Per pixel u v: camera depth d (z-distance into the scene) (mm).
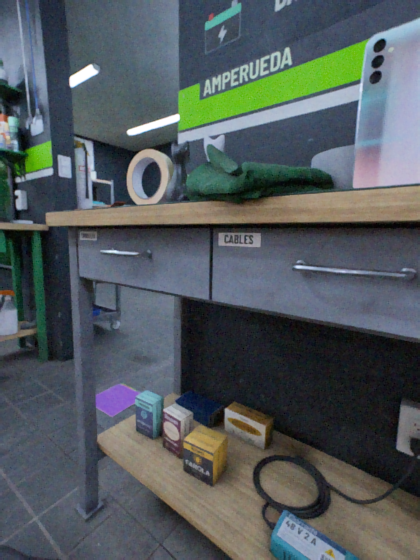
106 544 788
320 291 383
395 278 299
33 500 913
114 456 822
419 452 663
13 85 1884
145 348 2127
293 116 830
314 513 659
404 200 285
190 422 827
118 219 565
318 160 422
